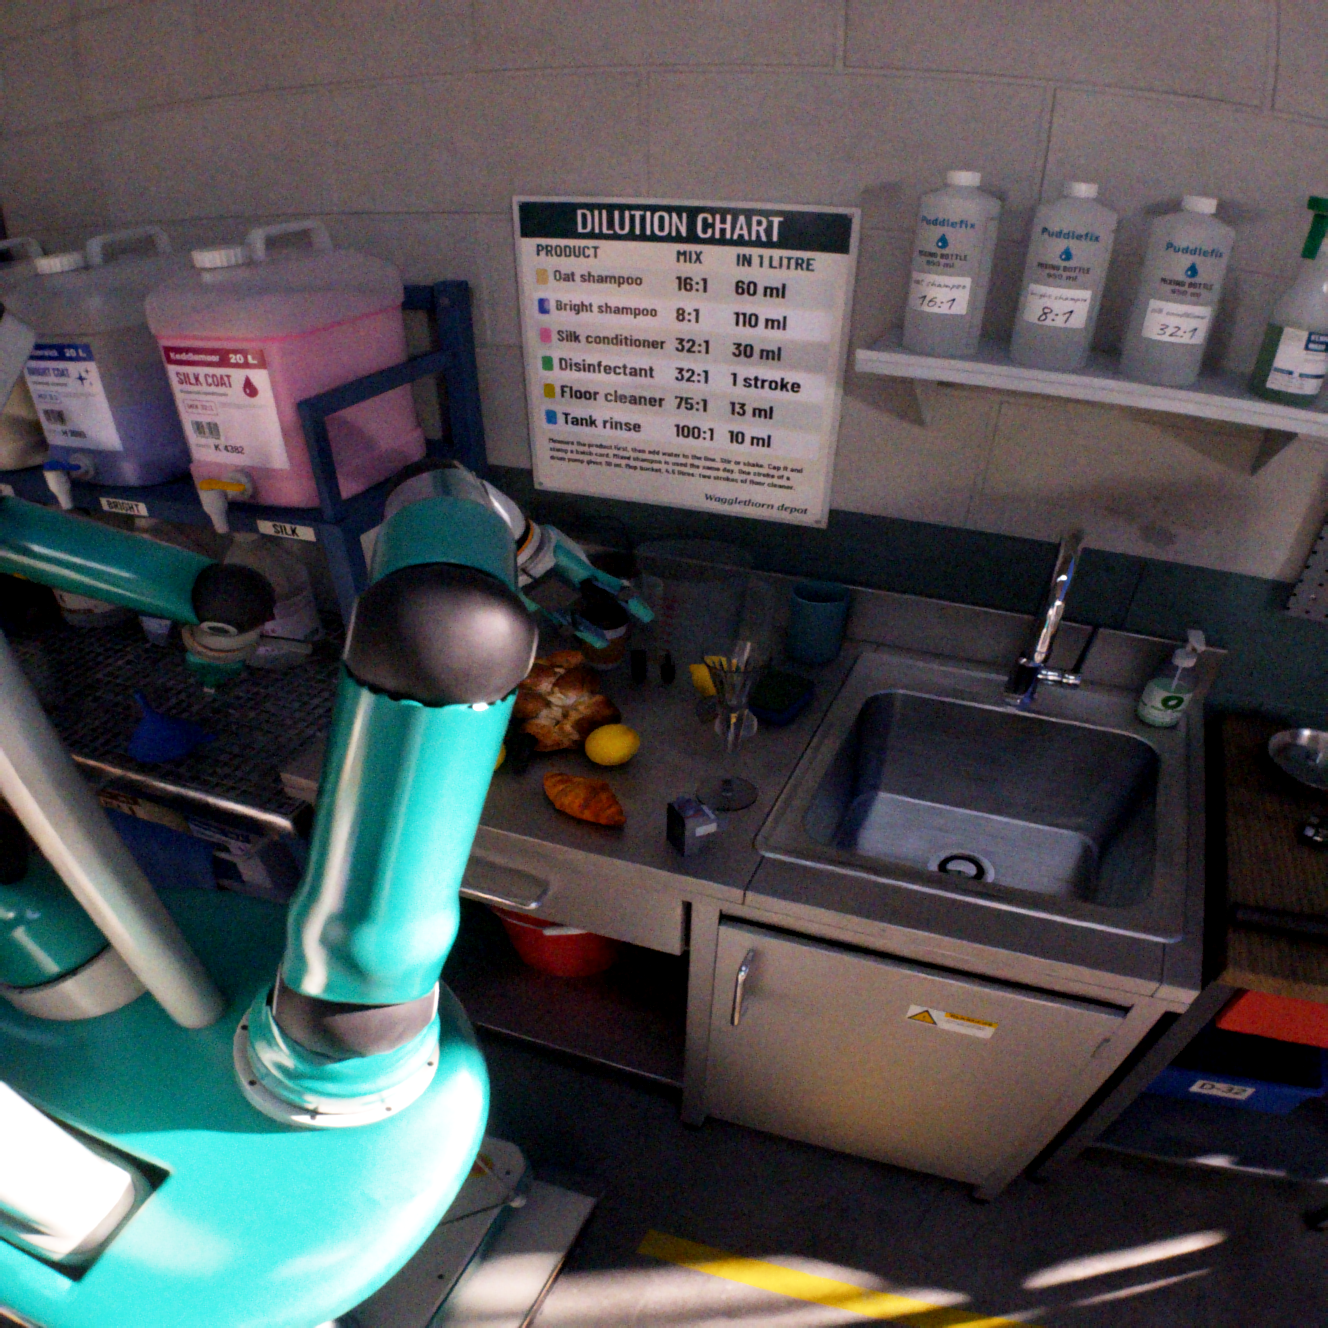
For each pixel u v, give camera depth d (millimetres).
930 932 987
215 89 1205
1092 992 961
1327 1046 1014
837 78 974
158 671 1708
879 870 1062
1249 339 1019
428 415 1494
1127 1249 1377
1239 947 978
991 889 1036
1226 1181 1472
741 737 1269
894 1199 1488
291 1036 619
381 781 497
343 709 493
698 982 1250
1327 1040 1007
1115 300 1047
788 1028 1228
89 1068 745
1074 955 955
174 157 1307
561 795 1132
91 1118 703
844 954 1081
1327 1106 1383
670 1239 1430
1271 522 1156
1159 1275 1327
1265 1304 1246
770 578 1469
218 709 1554
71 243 1481
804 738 1275
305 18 1091
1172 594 1273
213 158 1290
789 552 1445
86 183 1386
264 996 692
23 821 596
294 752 1463
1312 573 1156
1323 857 1094
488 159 1175
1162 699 1261
